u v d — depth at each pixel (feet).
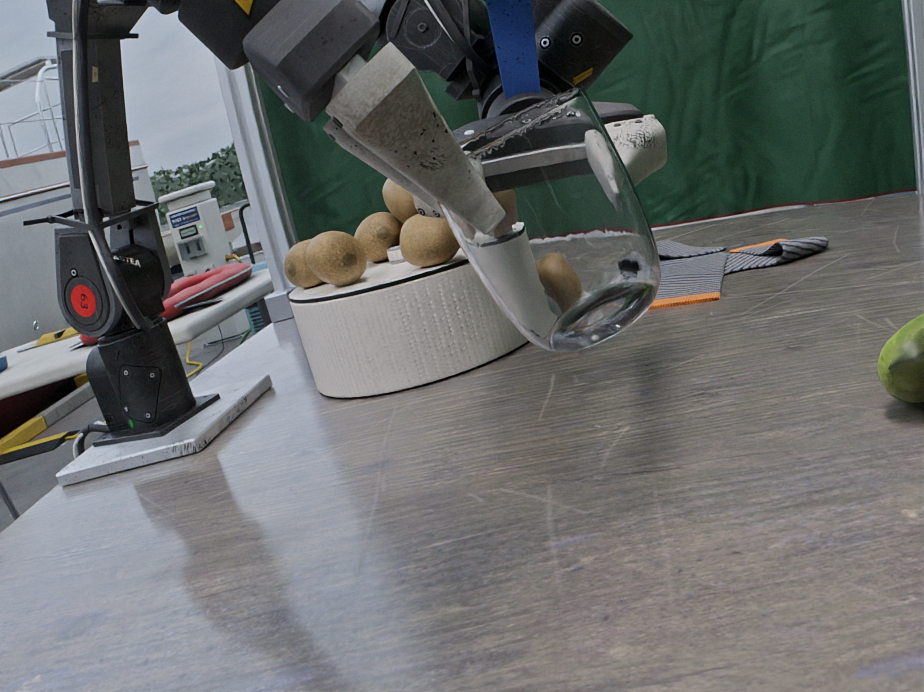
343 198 3.226
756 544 1.097
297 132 3.067
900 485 1.194
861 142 3.508
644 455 1.392
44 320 13.293
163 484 1.610
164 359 1.835
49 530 1.475
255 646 0.999
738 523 1.151
